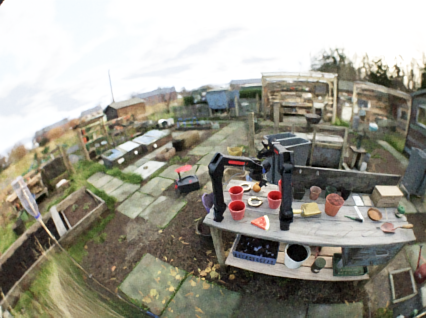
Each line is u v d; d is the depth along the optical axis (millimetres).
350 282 832
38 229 1198
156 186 2890
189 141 4764
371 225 630
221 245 1092
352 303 627
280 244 1279
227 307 947
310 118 4836
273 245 1276
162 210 2241
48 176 2638
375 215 677
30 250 745
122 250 1519
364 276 683
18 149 15224
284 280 1110
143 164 3956
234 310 914
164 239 1727
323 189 1055
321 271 912
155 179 3148
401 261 649
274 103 2584
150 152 4808
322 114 7131
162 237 1756
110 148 5808
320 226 767
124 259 1397
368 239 558
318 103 7283
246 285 1137
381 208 708
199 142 5111
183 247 1614
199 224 1687
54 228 1342
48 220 1476
